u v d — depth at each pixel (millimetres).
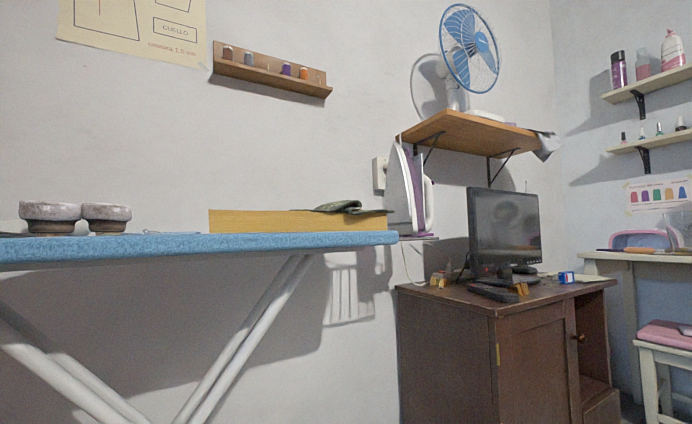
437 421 798
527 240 986
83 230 437
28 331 400
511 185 1360
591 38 1477
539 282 926
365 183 950
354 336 895
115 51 640
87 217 373
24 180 557
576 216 1538
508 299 671
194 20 723
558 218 1558
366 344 914
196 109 714
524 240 974
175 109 692
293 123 838
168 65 690
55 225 345
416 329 877
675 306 1214
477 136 998
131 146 644
